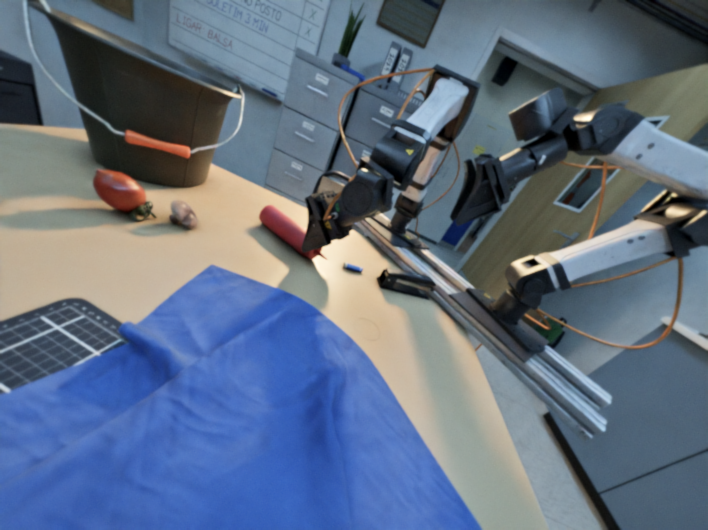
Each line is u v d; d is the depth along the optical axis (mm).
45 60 1797
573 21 1831
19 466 165
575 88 2108
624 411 1197
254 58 2224
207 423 222
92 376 218
